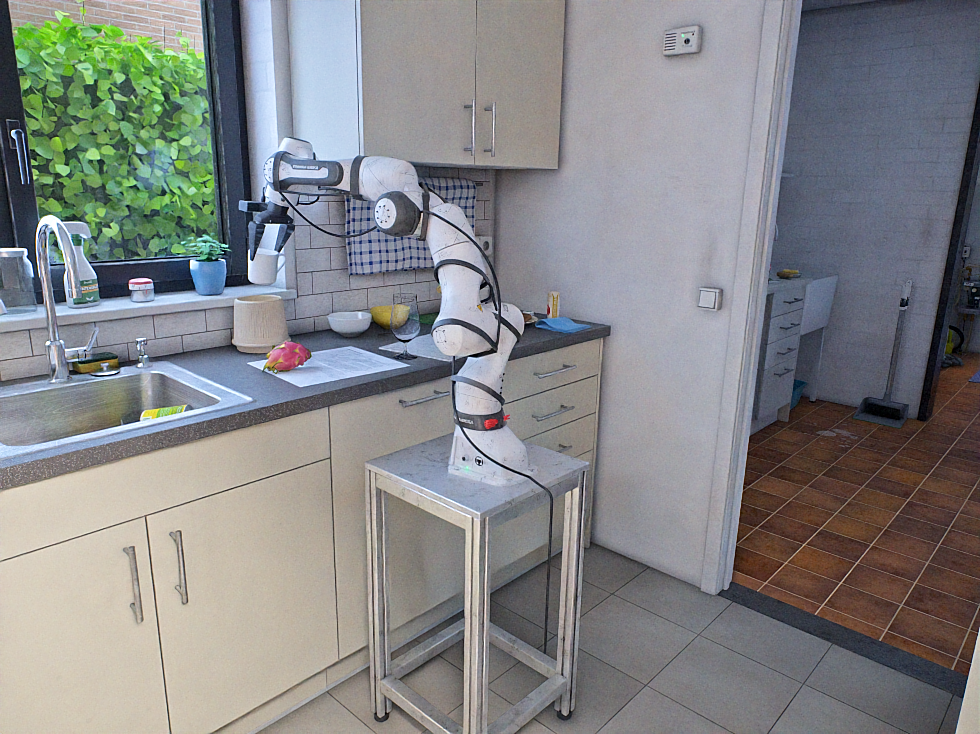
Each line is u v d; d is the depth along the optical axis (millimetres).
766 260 2211
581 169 2560
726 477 2366
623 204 2467
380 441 1864
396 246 2426
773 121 2082
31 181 1806
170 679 1540
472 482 1587
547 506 2513
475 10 2141
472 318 1535
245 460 1576
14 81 1740
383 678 1827
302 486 1705
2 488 1204
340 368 1881
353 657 2031
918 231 4267
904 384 4464
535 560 2639
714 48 2156
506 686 2007
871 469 3636
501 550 2358
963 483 3482
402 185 1662
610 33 2386
